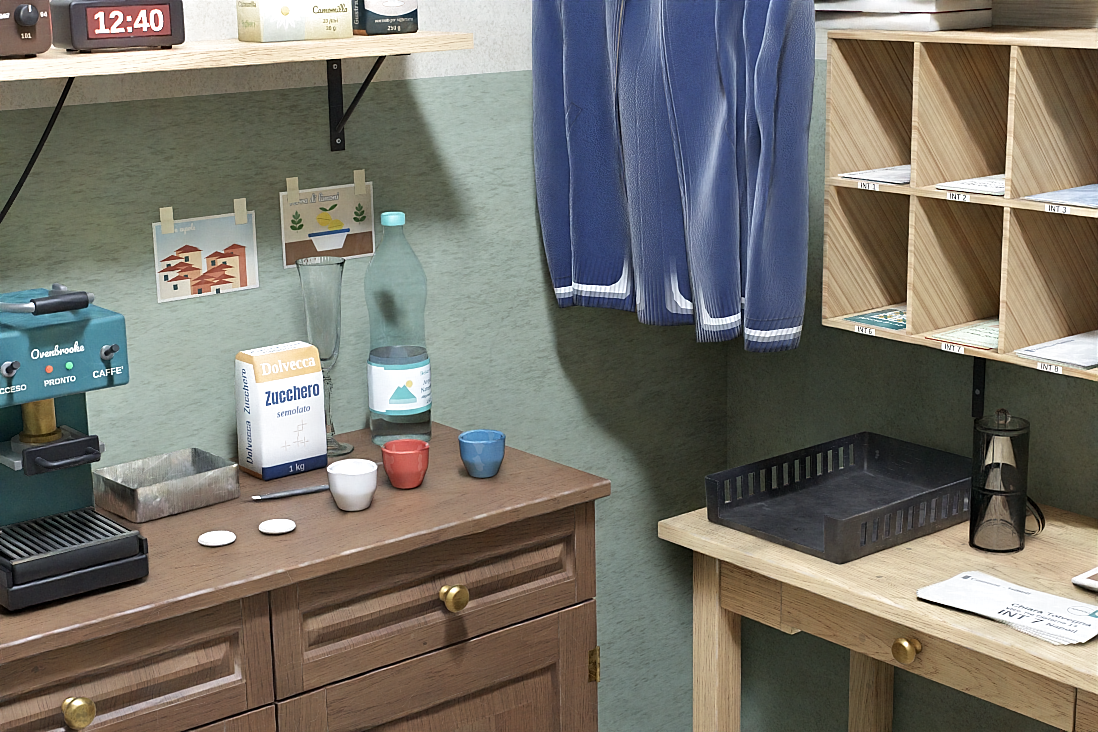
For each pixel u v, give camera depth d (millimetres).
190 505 2157
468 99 2539
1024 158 2200
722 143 2292
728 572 2425
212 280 2321
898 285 2556
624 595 2915
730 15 2250
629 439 2861
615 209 2545
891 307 2538
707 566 2447
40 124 2135
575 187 2542
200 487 2163
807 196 2286
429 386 2412
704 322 2374
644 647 2966
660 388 2887
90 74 1954
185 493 2150
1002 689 2082
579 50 2492
